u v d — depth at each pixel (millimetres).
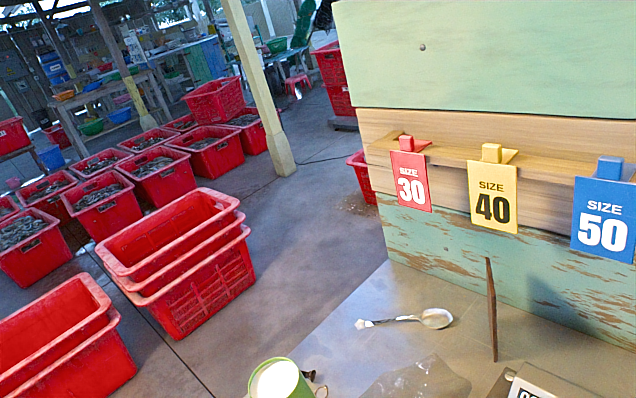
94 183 3617
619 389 454
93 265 2757
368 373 553
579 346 506
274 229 2550
